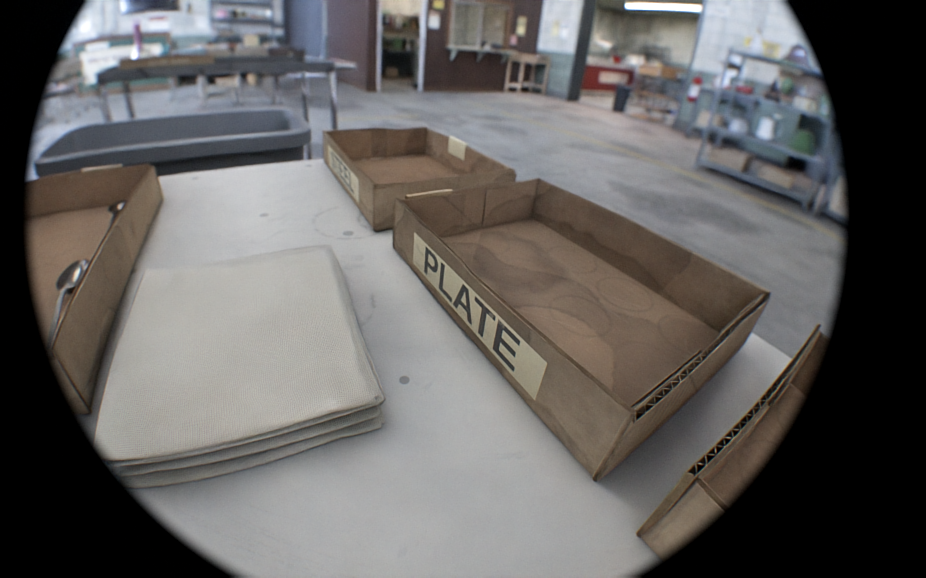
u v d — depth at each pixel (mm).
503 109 5977
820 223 2486
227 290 237
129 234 287
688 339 251
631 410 143
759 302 217
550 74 8096
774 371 224
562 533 140
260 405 161
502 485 161
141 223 322
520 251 353
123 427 137
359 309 268
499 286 299
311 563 124
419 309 272
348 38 7361
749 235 2170
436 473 165
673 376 162
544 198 403
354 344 203
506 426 190
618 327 261
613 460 154
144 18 6793
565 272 325
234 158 634
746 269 1775
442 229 363
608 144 4190
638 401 151
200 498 140
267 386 173
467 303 237
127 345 183
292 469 160
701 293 267
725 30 4812
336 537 135
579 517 147
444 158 580
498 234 382
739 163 3240
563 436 177
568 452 177
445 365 226
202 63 1109
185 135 775
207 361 182
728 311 250
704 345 245
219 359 185
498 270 320
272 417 156
